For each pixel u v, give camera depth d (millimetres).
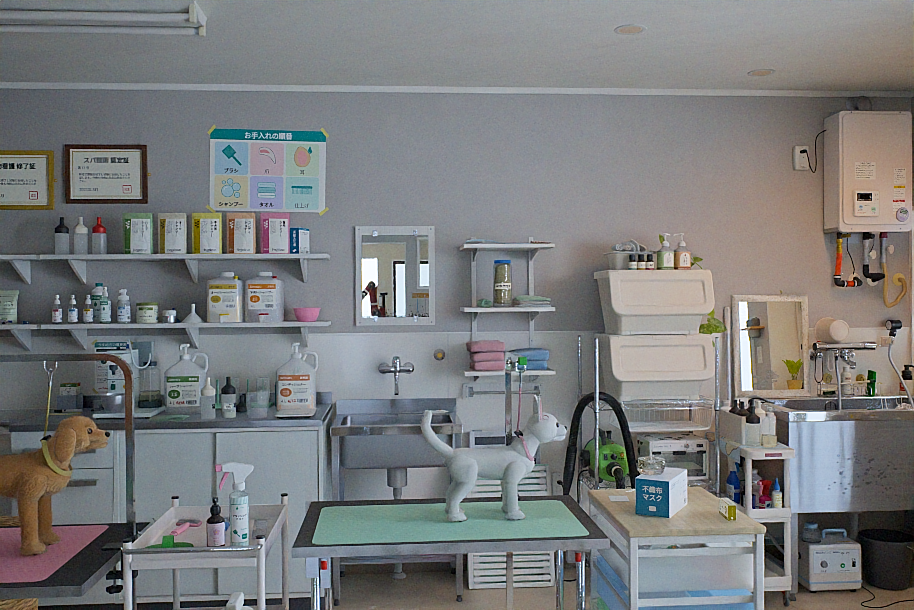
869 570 4016
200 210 4188
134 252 4010
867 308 4446
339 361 4245
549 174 4314
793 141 4407
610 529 2483
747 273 4396
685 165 4366
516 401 4313
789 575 3741
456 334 4287
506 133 4296
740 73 4057
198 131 4183
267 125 4208
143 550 1978
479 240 4039
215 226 4056
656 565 2118
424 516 2294
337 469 3808
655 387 3970
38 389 4139
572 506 2402
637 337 3962
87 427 2210
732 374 4395
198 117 4182
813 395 4428
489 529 2160
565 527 2173
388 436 3861
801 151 4366
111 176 4148
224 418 3733
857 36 3491
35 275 4132
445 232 4278
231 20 3230
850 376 4381
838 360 4437
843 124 4230
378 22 3267
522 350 4203
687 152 4366
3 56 3680
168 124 4172
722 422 4040
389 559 3864
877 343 4451
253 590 3687
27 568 2063
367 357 4255
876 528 4461
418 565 4282
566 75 4068
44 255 3916
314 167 4224
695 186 4371
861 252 4440
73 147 4124
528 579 4036
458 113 4277
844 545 3922
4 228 4119
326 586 2059
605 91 4319
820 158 4419
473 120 4283
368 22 3266
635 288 3948
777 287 4408
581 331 4331
